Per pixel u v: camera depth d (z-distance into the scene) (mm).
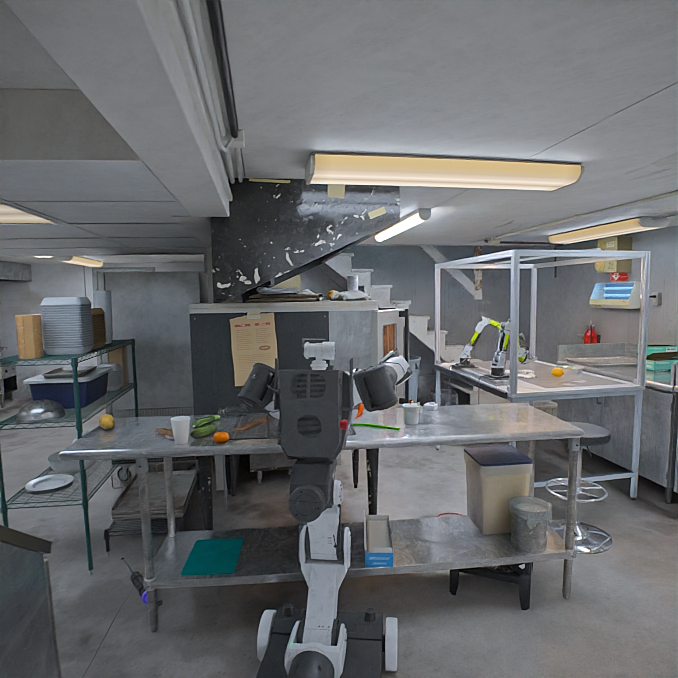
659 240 4270
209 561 2306
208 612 2331
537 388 3406
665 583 2467
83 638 2132
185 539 2530
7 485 3946
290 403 1565
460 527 2625
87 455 2056
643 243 4461
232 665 1980
